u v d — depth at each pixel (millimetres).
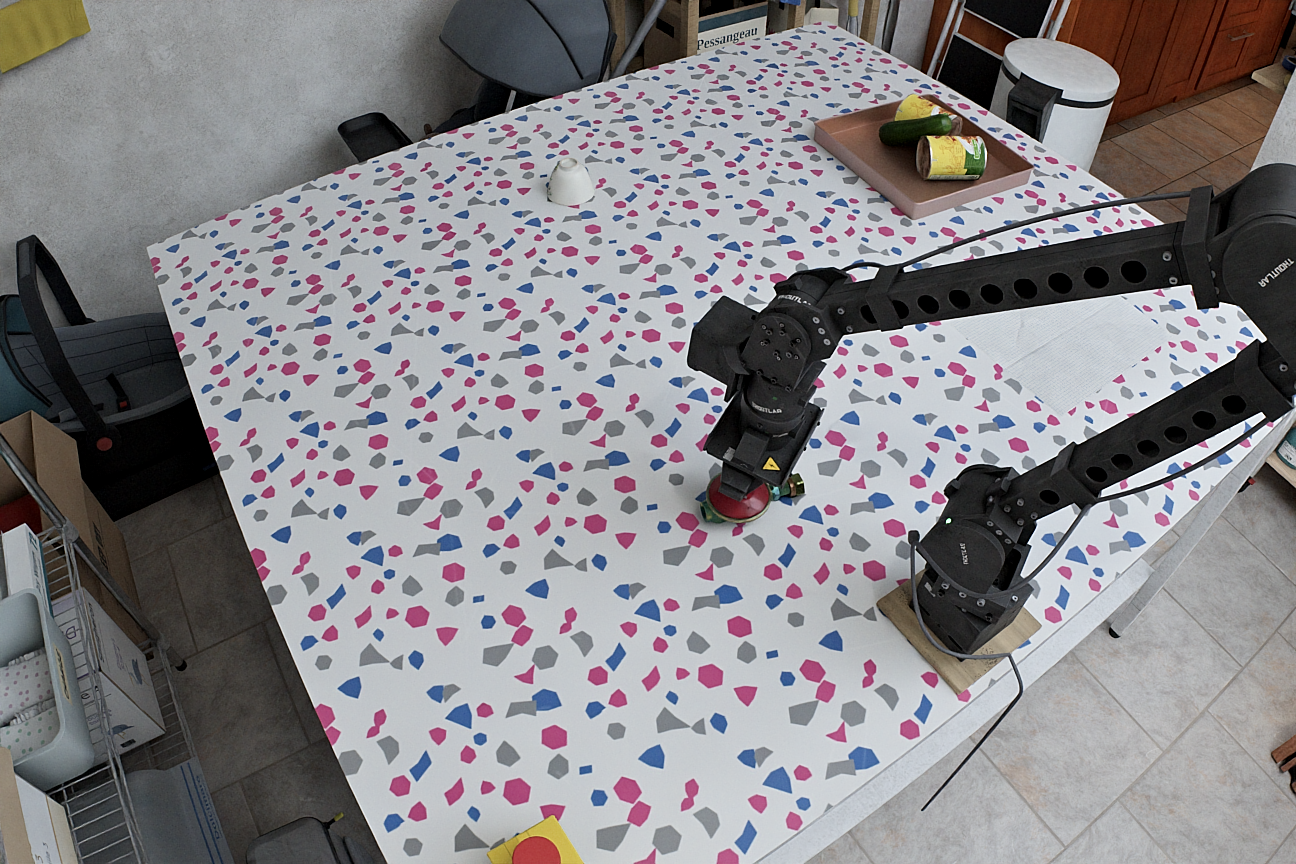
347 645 892
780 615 917
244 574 1992
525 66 1835
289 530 989
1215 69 3453
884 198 1420
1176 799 1600
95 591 1640
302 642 893
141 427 1934
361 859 1426
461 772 804
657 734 832
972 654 871
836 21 2492
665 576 950
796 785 795
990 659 867
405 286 1275
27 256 1701
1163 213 2981
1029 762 1681
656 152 1510
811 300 742
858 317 708
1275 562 1976
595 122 1581
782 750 819
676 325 1213
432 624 911
